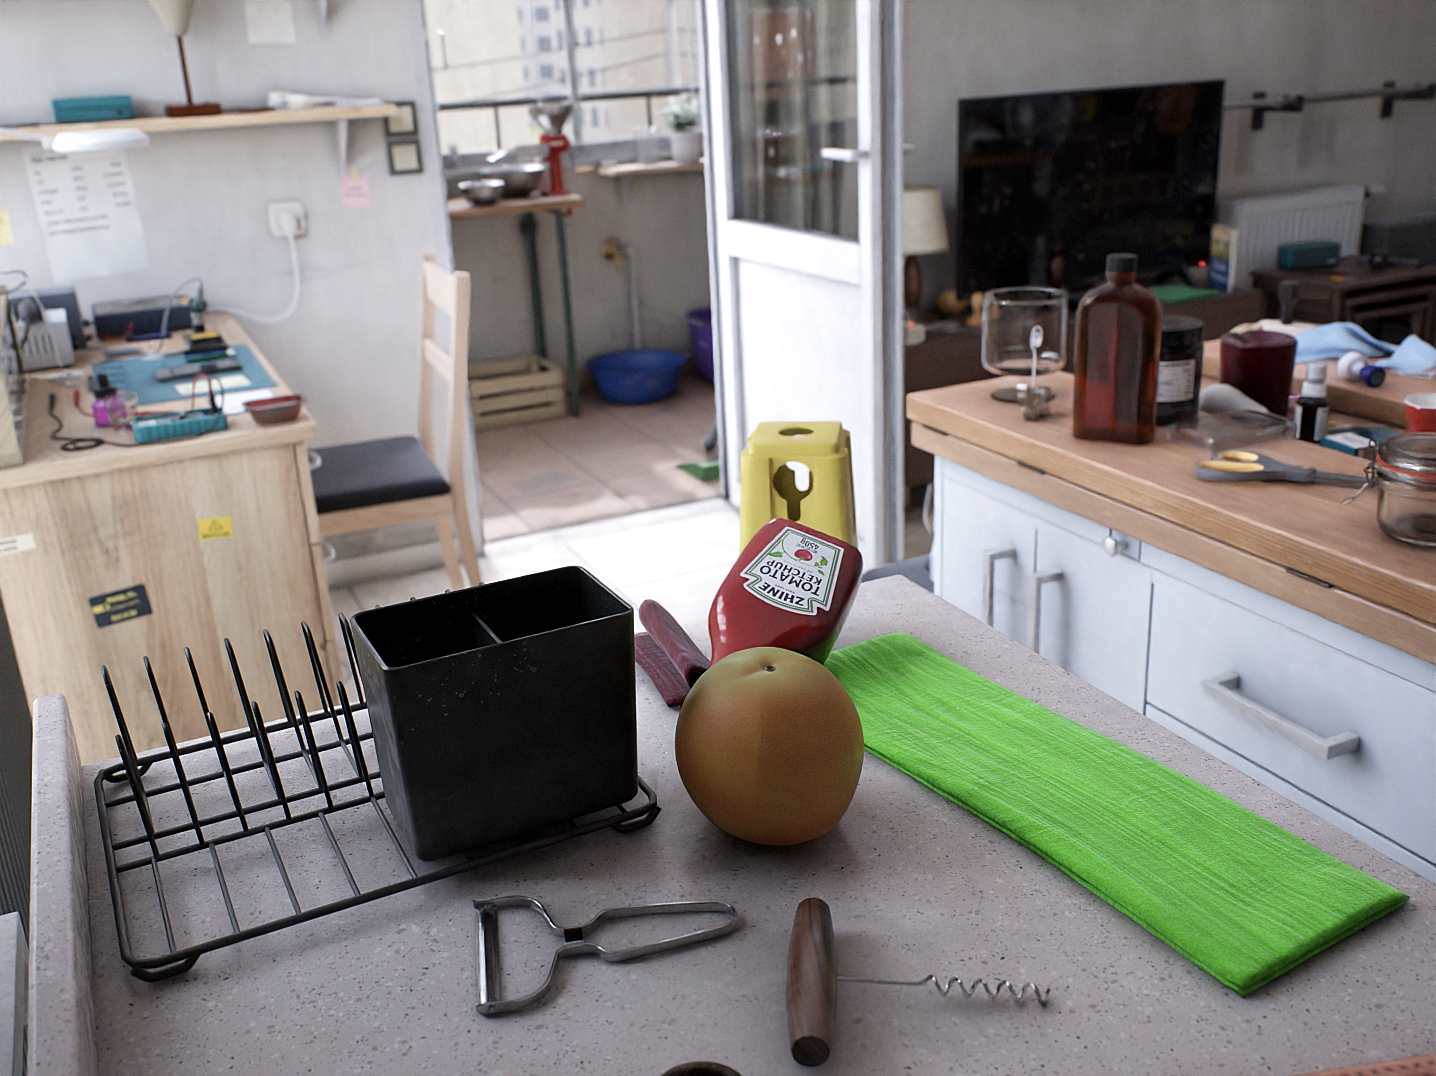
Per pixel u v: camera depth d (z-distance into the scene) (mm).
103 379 2210
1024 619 1713
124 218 3091
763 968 614
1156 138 4055
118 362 2706
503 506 4109
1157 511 1415
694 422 4915
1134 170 4054
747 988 601
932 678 869
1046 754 772
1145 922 626
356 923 661
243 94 3124
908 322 3754
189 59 3055
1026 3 3945
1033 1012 578
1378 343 1881
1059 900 651
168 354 2726
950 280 4108
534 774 697
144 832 749
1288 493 1366
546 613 760
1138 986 590
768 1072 552
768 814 667
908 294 3899
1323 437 1580
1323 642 1280
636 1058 563
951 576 1850
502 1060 566
